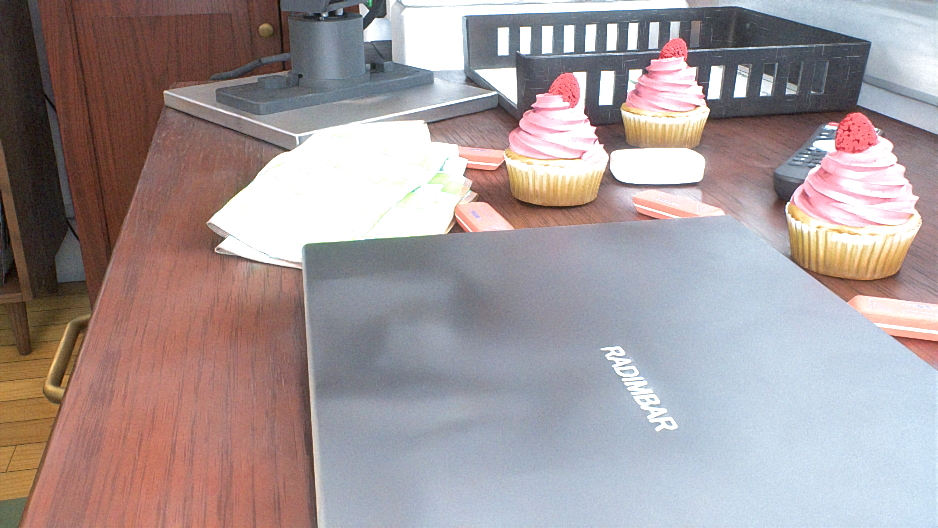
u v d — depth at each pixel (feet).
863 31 2.771
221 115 2.492
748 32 3.216
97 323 1.407
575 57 2.405
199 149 2.301
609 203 1.916
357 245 1.467
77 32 5.826
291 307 1.458
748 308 1.251
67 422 1.152
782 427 0.981
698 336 1.175
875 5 2.703
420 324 1.208
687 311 1.243
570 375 1.084
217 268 1.603
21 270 6.094
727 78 2.525
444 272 1.366
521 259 1.412
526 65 2.396
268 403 1.193
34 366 6.301
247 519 0.978
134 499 1.010
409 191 1.787
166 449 1.098
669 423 0.989
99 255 6.362
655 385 1.063
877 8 2.699
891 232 1.502
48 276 7.318
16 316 6.308
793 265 1.388
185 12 5.902
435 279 1.343
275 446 1.103
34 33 6.910
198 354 1.315
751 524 0.835
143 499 1.010
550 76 2.412
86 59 5.891
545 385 1.063
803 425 0.985
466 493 0.878
